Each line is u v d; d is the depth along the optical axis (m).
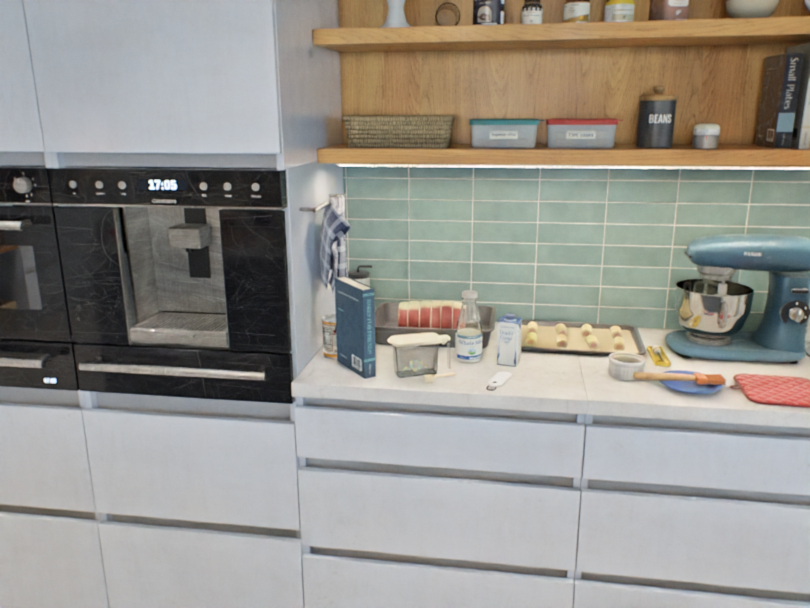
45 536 2.061
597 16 1.991
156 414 1.895
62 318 1.855
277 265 1.719
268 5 1.557
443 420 1.760
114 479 1.968
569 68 2.039
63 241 1.793
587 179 2.112
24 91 1.701
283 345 1.774
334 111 2.100
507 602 1.873
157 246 1.930
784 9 1.914
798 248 1.840
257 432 1.855
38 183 1.761
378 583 1.922
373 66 2.124
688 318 1.936
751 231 2.079
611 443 1.706
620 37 1.734
